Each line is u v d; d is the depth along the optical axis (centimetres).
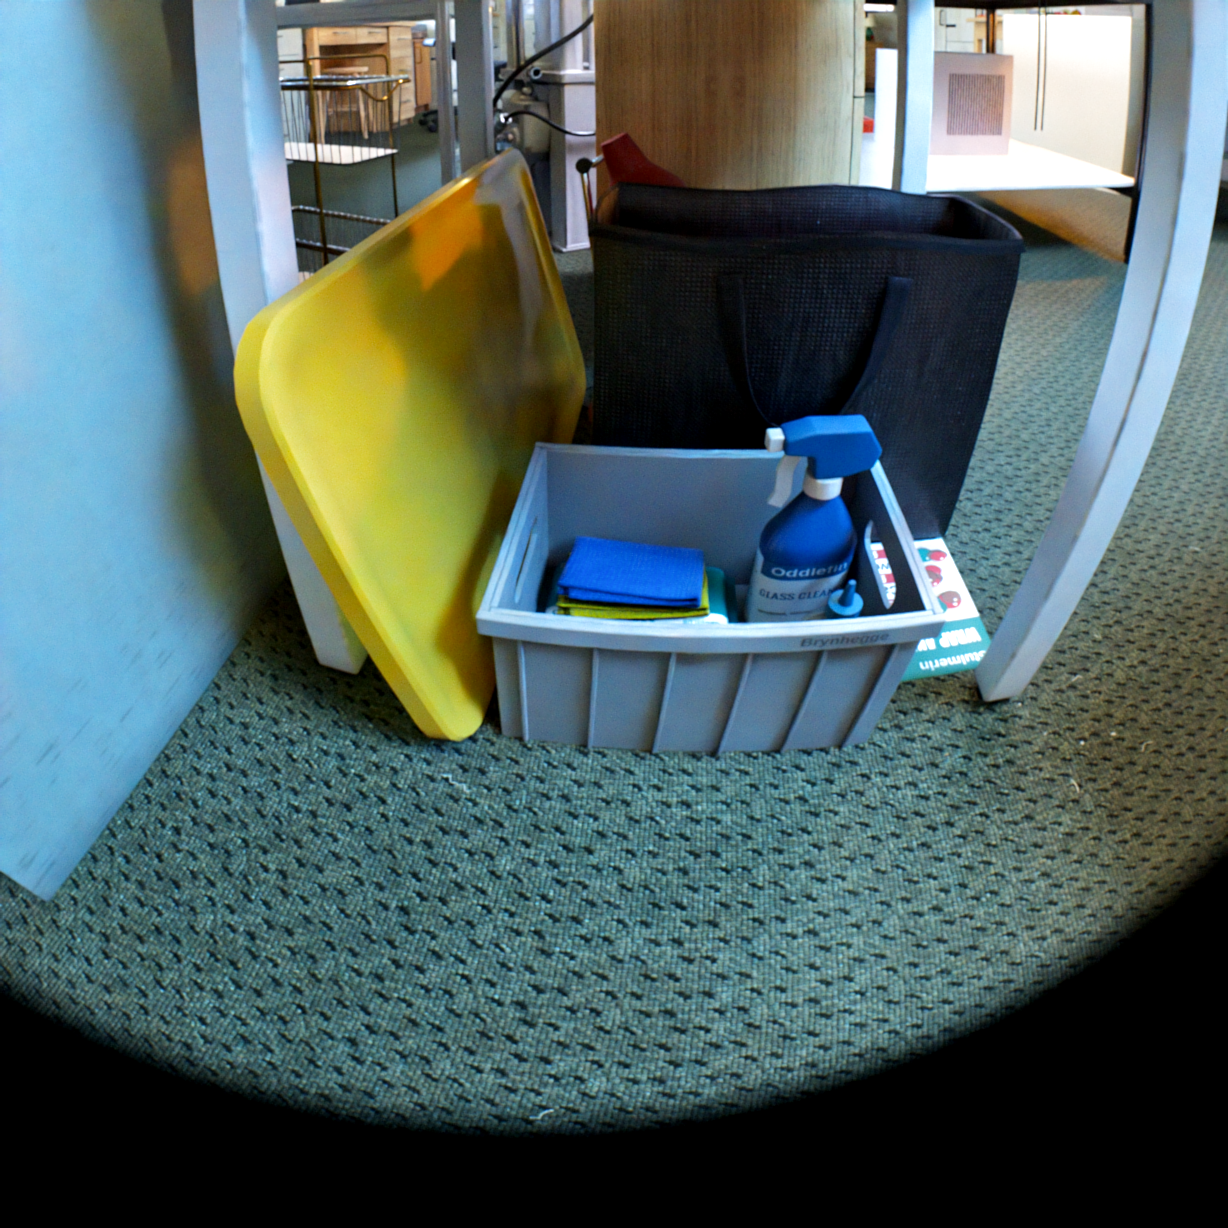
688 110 102.0
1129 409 29.5
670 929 21.8
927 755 32.3
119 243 43.3
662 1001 15.4
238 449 56.3
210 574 48.7
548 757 39.4
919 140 79.8
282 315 38.3
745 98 100.1
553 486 60.2
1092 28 203.4
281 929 20.6
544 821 32.9
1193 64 25.8
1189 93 26.2
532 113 168.4
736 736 37.6
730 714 36.6
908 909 18.2
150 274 46.6
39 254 35.5
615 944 21.0
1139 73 191.5
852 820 28.3
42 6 35.5
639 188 82.1
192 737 37.7
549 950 20.8
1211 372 73.8
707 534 58.0
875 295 57.1
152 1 46.7
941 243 54.9
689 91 101.5
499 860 29.2
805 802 31.3
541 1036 13.0
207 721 39.9
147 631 38.8
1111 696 29.6
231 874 24.7
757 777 34.9
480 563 52.8
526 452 71.2
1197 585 36.2
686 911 23.2
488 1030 13.5
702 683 37.0
